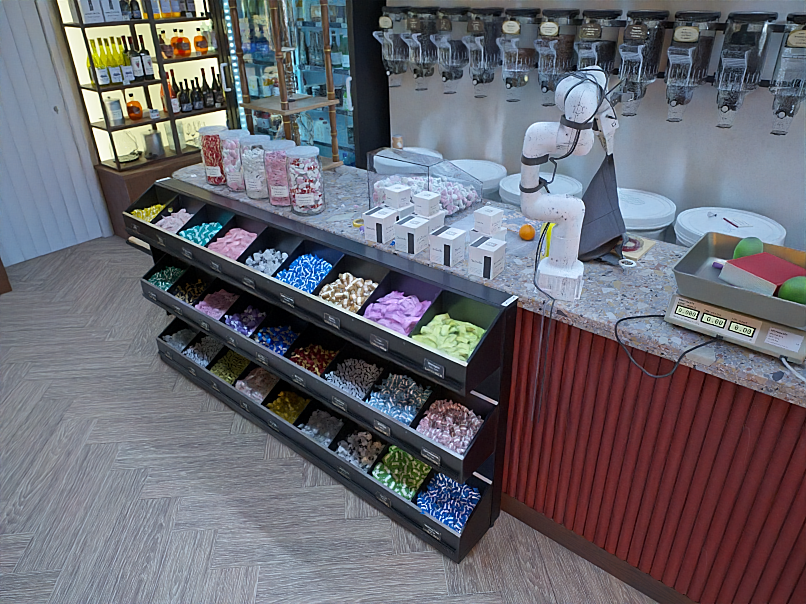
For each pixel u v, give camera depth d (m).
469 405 1.916
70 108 4.166
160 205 2.763
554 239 1.653
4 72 3.822
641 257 1.914
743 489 1.525
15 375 3.033
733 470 1.521
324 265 2.095
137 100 4.486
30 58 3.908
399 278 1.901
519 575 1.967
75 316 3.554
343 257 2.040
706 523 1.637
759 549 1.559
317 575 1.984
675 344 1.470
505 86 3.222
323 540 2.106
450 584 1.944
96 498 2.302
